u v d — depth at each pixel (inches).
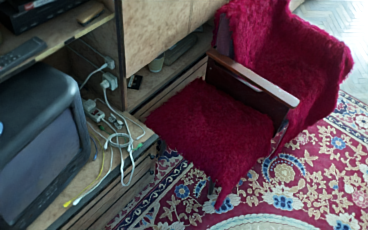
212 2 72.61
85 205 58.80
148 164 73.56
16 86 48.80
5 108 46.39
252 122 76.24
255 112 78.61
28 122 45.49
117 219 75.18
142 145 66.26
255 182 84.37
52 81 50.07
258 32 79.92
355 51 119.36
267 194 82.80
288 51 86.81
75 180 60.49
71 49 67.65
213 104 77.72
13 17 44.17
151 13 57.60
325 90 88.39
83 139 58.21
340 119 99.65
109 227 73.96
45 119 46.69
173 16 63.56
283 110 73.92
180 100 77.43
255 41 80.18
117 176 62.62
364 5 137.29
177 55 80.20
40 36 46.94
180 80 81.99
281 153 90.31
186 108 76.21
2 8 44.47
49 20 49.06
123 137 66.85
